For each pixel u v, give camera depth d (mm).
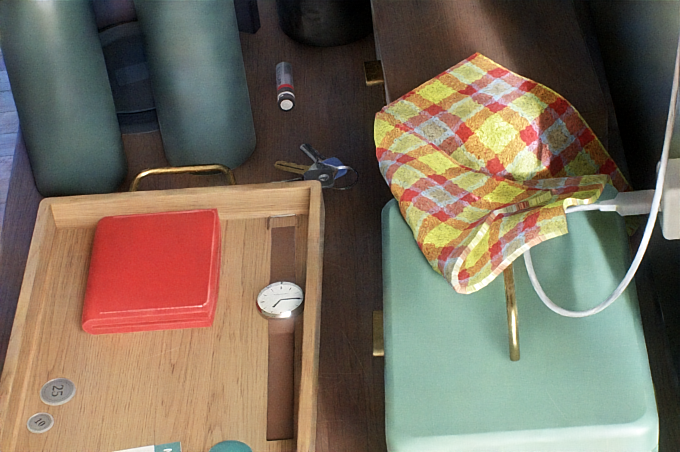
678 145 1311
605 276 1182
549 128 1306
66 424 1245
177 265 1328
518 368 1129
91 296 1313
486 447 1091
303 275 1332
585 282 1180
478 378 1126
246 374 1263
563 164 1316
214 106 1398
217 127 1411
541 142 1306
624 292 1169
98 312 1299
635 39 1494
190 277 1316
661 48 1350
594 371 1120
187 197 1379
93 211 1390
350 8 1527
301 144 1457
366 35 1552
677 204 1130
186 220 1364
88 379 1275
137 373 1275
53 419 1250
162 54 1370
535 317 1161
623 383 1110
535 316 1161
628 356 1127
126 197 1382
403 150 1285
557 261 1197
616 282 1177
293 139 1463
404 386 1127
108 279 1324
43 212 1379
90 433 1237
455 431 1095
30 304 1310
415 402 1116
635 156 1569
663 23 1327
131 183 1399
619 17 1588
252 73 1535
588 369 1122
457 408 1109
